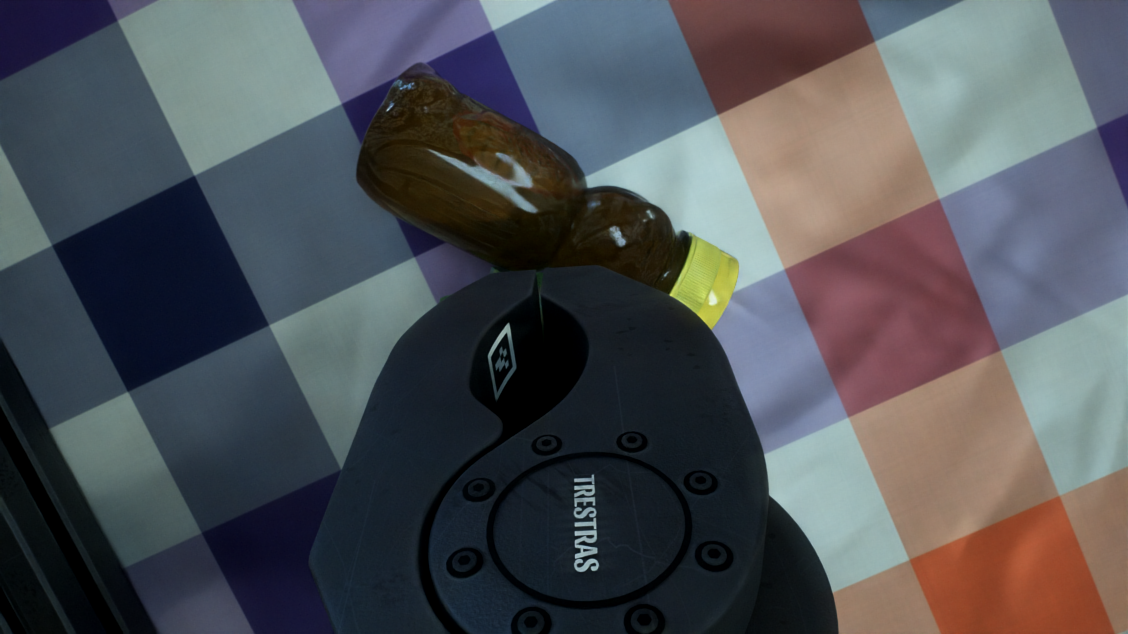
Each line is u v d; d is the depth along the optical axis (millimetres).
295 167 304
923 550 316
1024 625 319
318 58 300
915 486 314
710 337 130
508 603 83
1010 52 295
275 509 319
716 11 295
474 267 307
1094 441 310
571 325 146
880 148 299
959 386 309
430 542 91
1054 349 307
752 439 104
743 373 310
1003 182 300
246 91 301
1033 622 319
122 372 314
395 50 299
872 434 312
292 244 307
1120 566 316
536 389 169
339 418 315
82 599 295
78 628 287
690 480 97
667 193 303
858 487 314
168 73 301
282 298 310
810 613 93
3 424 301
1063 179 299
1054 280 304
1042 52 295
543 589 84
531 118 301
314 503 319
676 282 264
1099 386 308
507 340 150
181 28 299
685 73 298
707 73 298
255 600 324
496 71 299
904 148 299
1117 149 298
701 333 131
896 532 316
